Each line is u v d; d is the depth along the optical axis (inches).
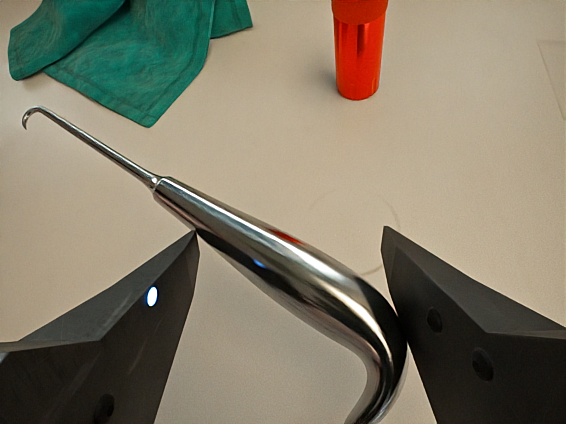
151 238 8.48
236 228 4.68
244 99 9.80
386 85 9.27
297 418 6.51
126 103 10.25
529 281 6.85
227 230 4.68
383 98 9.12
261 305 7.45
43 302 8.23
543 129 8.10
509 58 9.04
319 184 8.39
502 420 2.71
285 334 7.14
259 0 11.41
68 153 9.98
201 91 10.17
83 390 2.68
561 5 9.49
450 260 7.24
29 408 2.18
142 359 3.50
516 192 7.60
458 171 8.00
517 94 8.58
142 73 10.67
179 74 10.40
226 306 7.55
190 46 10.44
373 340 4.10
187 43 10.45
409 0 10.41
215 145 9.31
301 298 4.33
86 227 8.89
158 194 5.07
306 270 4.36
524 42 9.18
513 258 7.07
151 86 10.38
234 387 6.88
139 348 3.44
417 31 9.87
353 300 4.22
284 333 7.15
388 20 10.20
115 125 10.14
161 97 10.14
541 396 2.31
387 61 9.59
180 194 4.98
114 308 3.24
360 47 7.72
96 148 5.50
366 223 7.83
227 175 8.88
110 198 9.13
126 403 3.26
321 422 6.43
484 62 9.11
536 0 9.69
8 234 9.16
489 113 8.48
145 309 3.51
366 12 6.98
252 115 9.53
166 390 7.04
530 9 9.60
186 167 9.17
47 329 2.97
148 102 10.14
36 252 8.81
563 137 7.95
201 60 10.33
